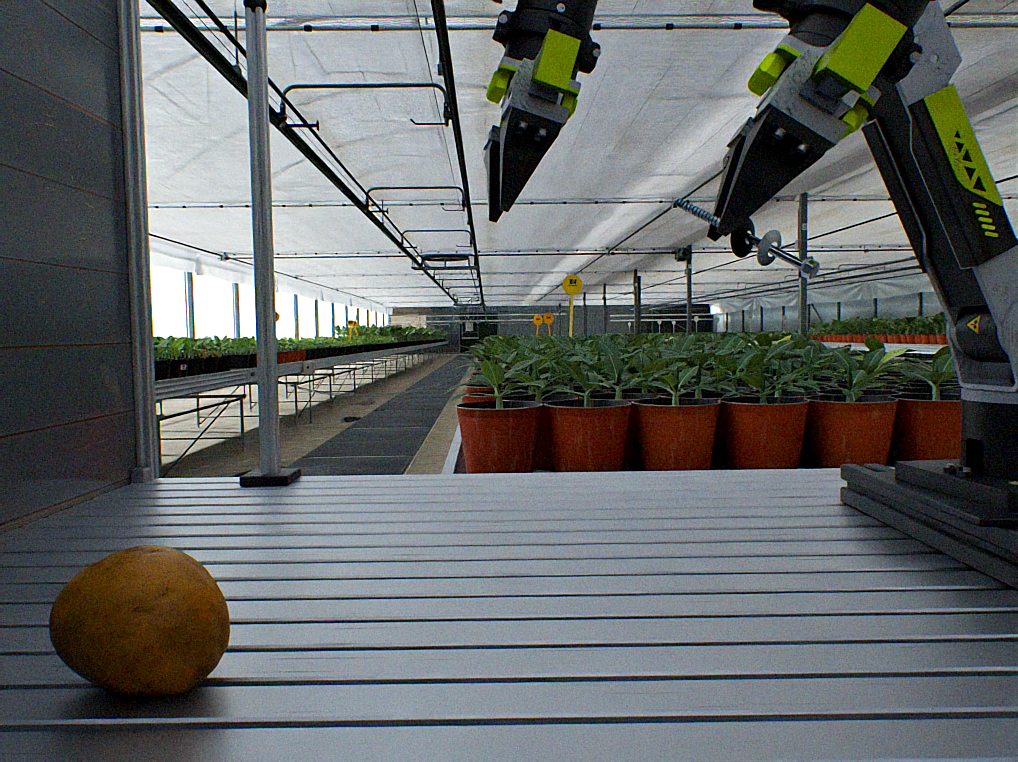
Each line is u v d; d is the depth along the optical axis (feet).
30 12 2.602
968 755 1.077
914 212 2.062
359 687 1.315
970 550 1.916
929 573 1.881
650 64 16.327
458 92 17.946
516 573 1.934
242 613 1.678
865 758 1.073
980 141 23.533
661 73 16.943
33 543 2.289
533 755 1.094
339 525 2.452
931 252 2.089
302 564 2.035
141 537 2.365
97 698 1.289
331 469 20.639
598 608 1.676
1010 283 1.957
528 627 1.573
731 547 2.134
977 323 2.042
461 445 7.156
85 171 2.925
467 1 13.157
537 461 5.847
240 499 2.873
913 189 2.038
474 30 14.153
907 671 1.354
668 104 19.147
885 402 5.284
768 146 1.355
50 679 1.364
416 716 1.215
